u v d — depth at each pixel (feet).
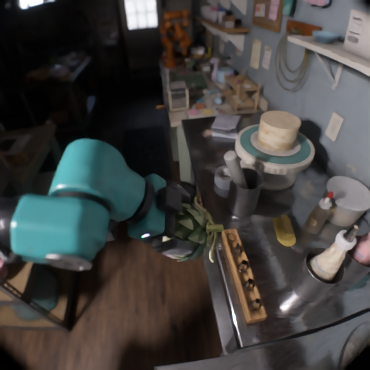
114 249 5.768
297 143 2.857
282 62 4.060
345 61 1.867
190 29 12.250
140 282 5.081
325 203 2.174
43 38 13.735
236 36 5.568
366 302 1.796
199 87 6.350
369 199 2.291
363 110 2.432
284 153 2.703
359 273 1.735
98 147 0.869
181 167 5.779
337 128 2.905
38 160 4.369
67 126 9.241
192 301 4.712
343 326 1.679
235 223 2.606
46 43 13.912
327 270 1.612
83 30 13.953
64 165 0.807
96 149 0.856
